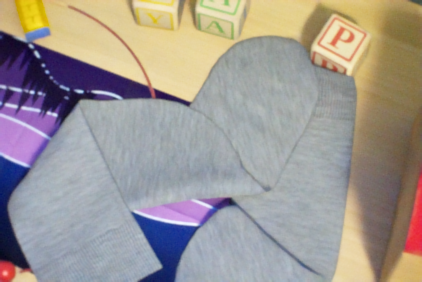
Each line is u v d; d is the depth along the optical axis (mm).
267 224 715
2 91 762
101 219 717
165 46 774
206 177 719
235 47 770
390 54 767
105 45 775
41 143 745
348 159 733
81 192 724
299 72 755
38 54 773
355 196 724
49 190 720
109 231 714
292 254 706
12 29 783
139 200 714
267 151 734
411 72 761
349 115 746
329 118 745
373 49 769
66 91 761
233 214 706
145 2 748
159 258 709
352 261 706
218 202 724
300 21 780
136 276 702
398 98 753
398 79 759
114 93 759
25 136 747
